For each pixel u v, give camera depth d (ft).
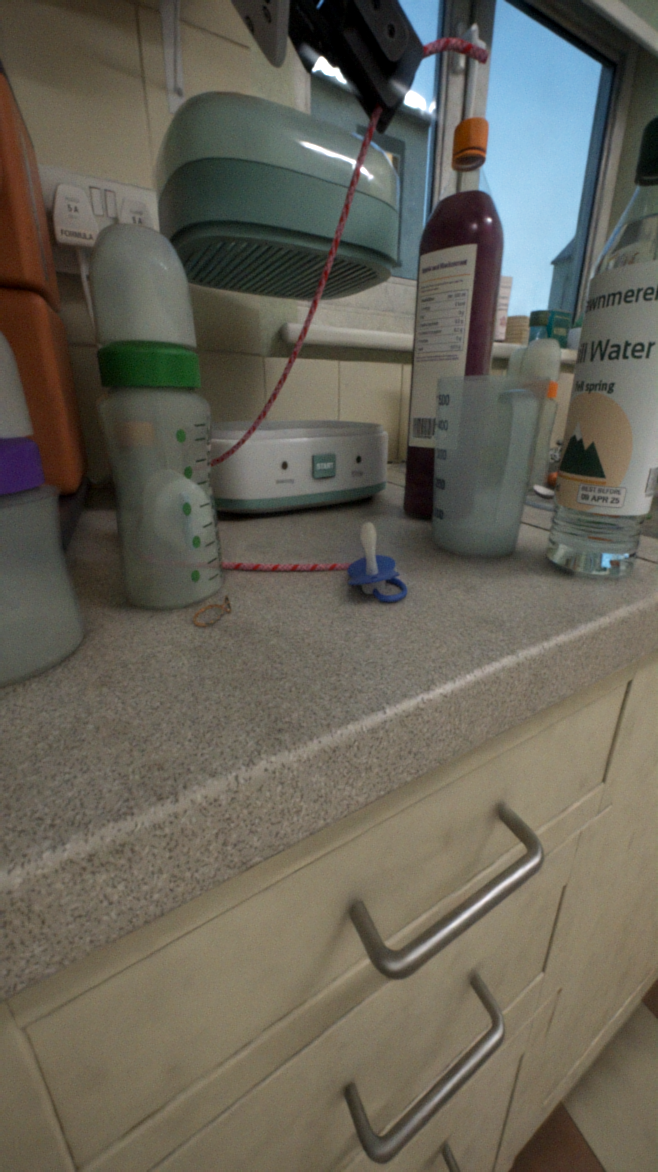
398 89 0.735
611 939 1.801
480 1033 1.272
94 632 0.755
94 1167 0.602
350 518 1.486
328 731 0.534
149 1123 0.637
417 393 1.368
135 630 0.762
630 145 3.750
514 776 0.934
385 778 0.599
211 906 0.576
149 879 0.446
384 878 0.786
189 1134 0.689
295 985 0.739
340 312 2.922
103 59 1.603
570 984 1.635
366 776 0.577
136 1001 0.568
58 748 0.505
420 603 0.868
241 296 2.063
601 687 1.011
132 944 0.527
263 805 0.498
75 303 1.757
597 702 1.046
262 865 0.603
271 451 1.384
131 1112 0.621
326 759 0.529
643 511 0.926
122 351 0.696
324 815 0.556
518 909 1.133
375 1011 0.890
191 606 0.851
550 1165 2.316
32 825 0.414
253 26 0.802
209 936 0.603
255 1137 0.791
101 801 0.439
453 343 1.259
